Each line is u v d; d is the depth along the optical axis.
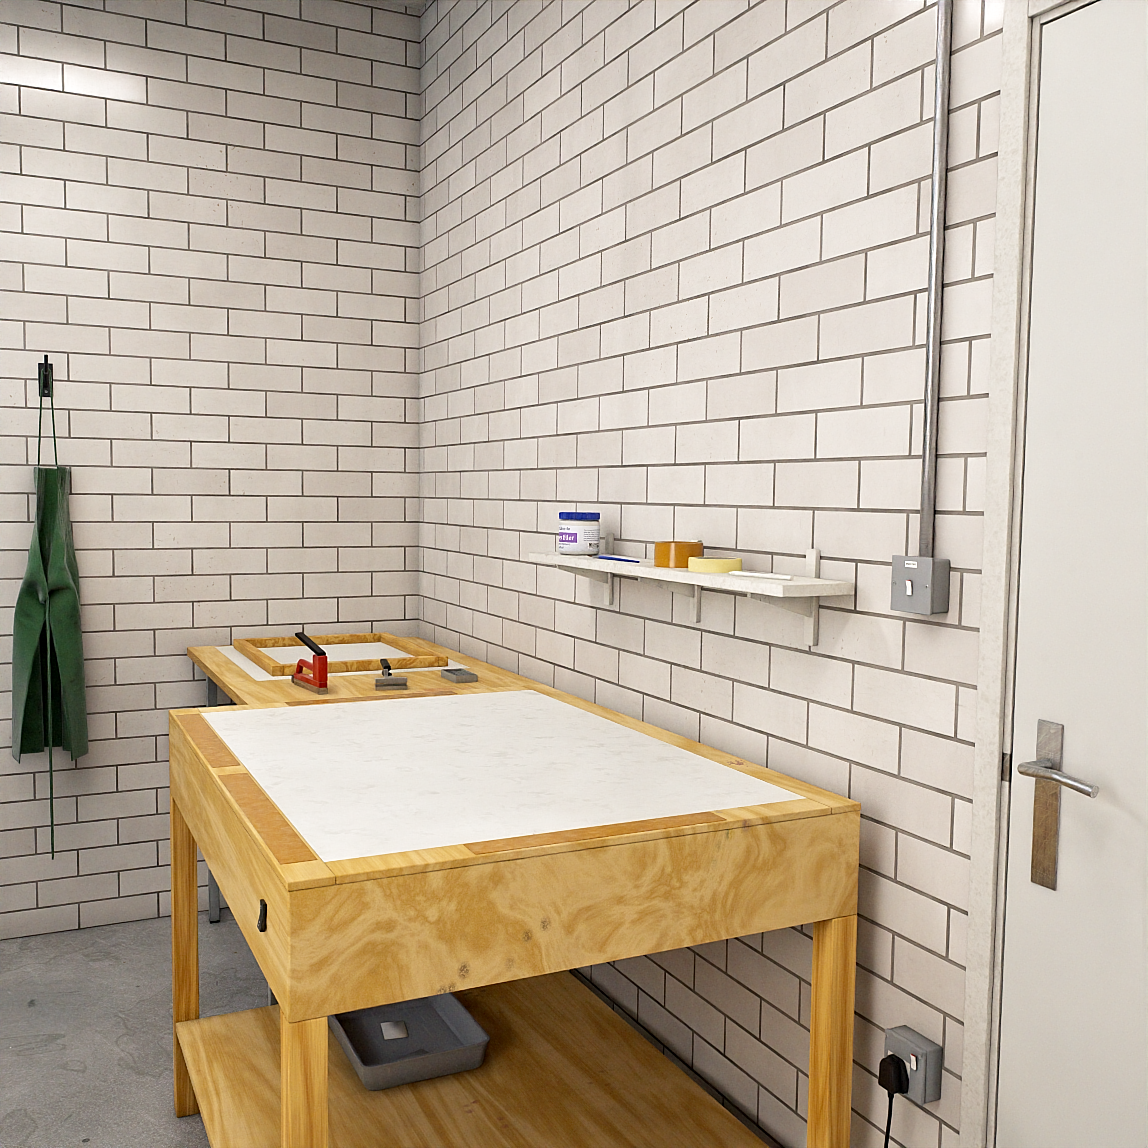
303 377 3.734
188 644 3.634
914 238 1.759
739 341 2.187
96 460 3.476
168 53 3.483
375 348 3.833
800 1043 2.060
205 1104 2.148
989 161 1.621
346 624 3.857
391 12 3.775
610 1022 2.503
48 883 3.502
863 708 1.888
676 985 2.448
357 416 3.823
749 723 2.183
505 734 2.267
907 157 1.769
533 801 1.778
